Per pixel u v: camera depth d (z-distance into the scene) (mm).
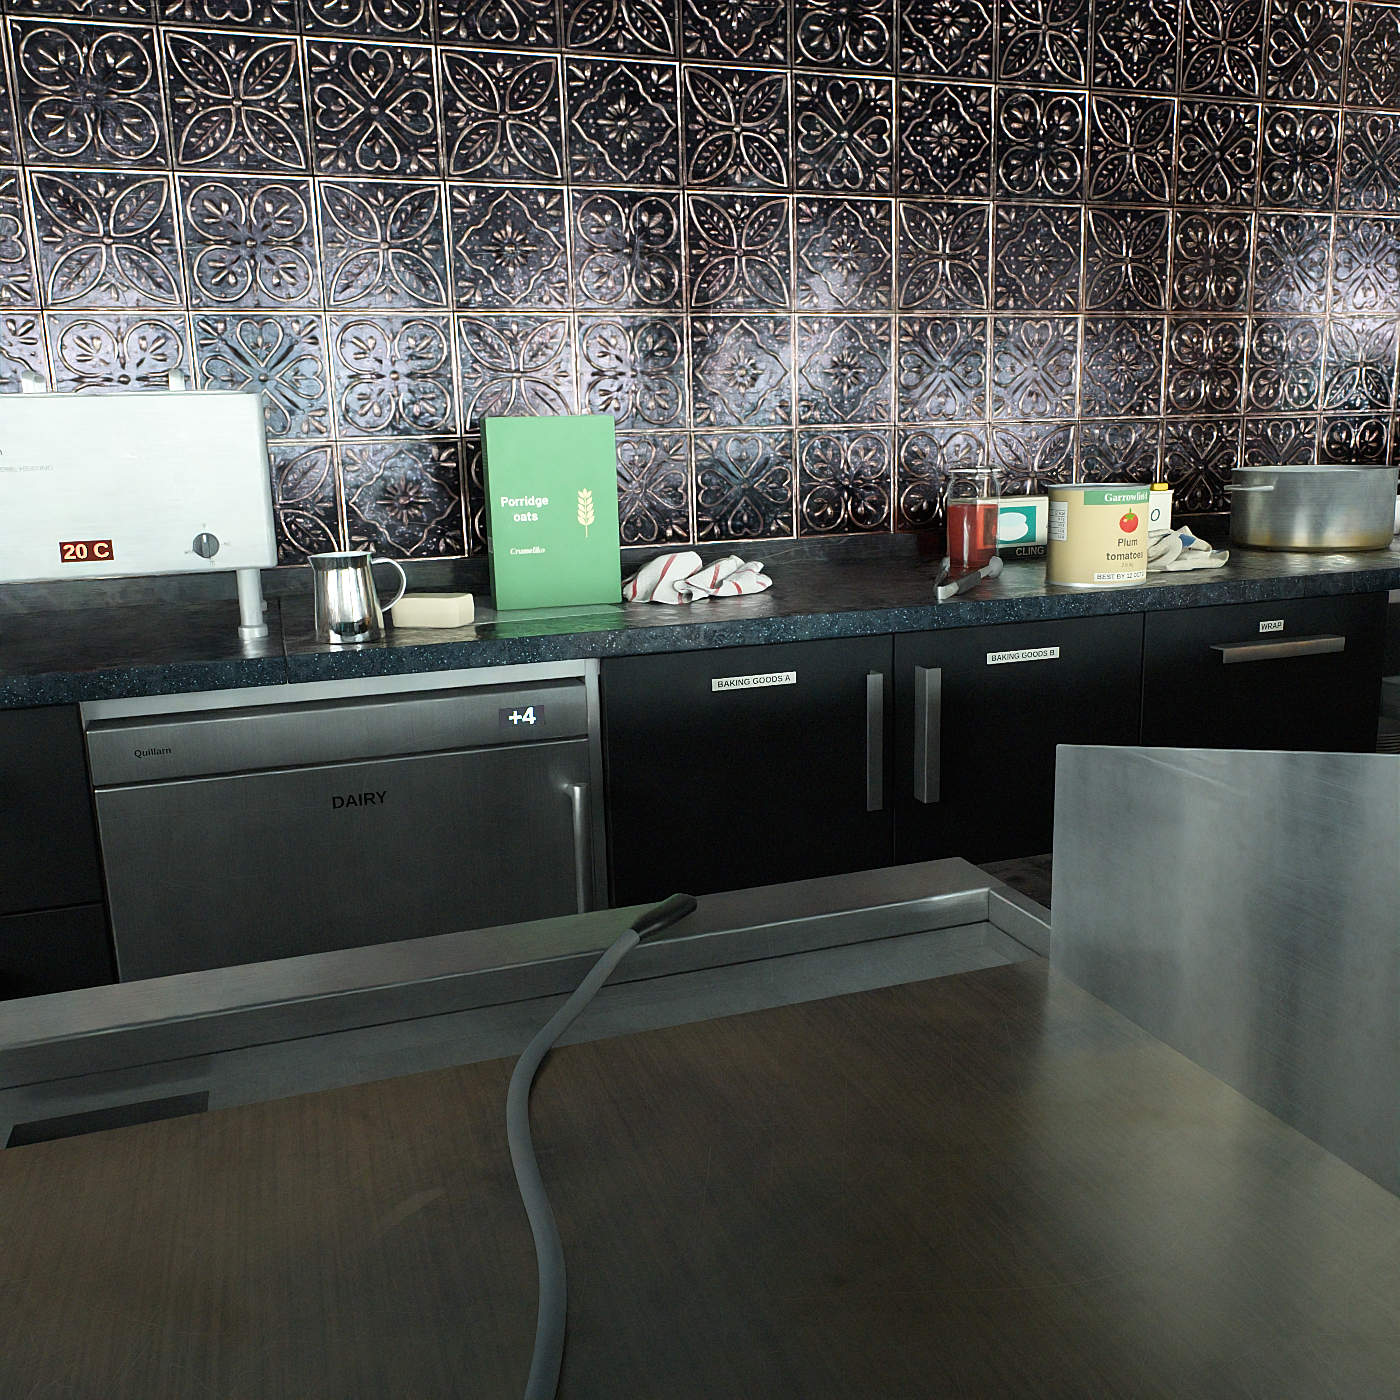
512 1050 526
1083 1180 401
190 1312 352
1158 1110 441
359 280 2073
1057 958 553
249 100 1973
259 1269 369
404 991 526
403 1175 414
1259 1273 355
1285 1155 412
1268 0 2534
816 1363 326
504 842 1675
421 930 1660
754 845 1796
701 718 1733
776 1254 369
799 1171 410
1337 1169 403
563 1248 375
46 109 1888
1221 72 2529
